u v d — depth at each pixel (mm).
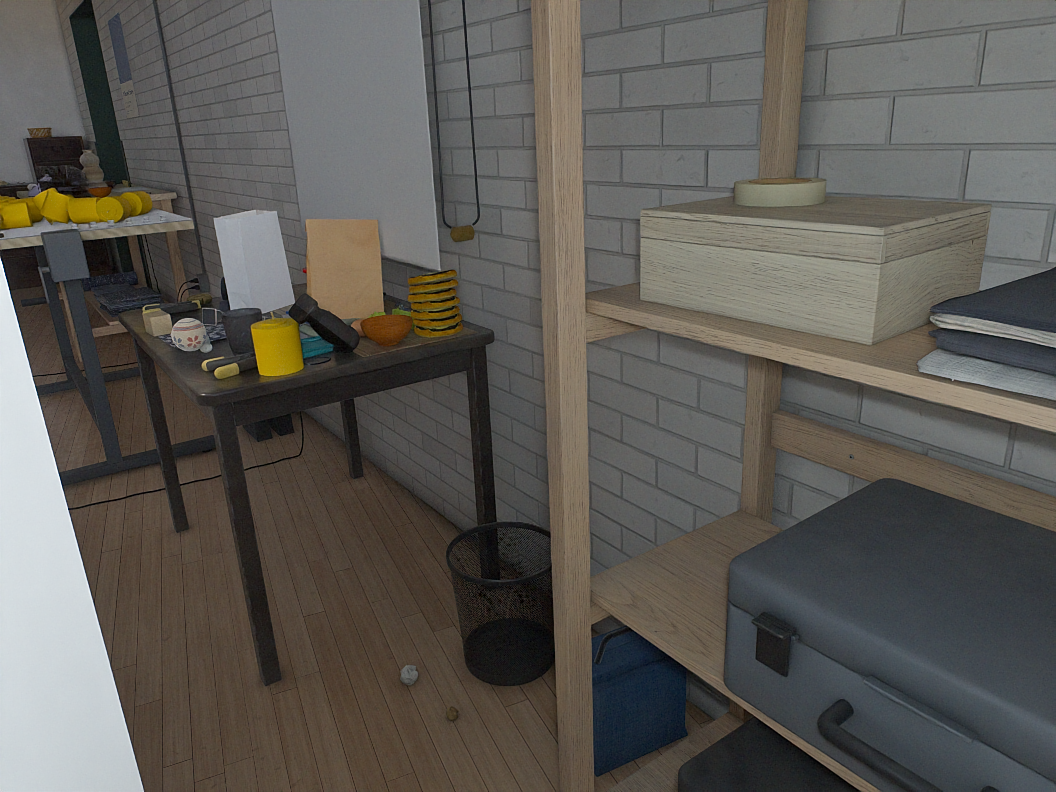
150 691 1780
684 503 1538
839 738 733
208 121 3730
